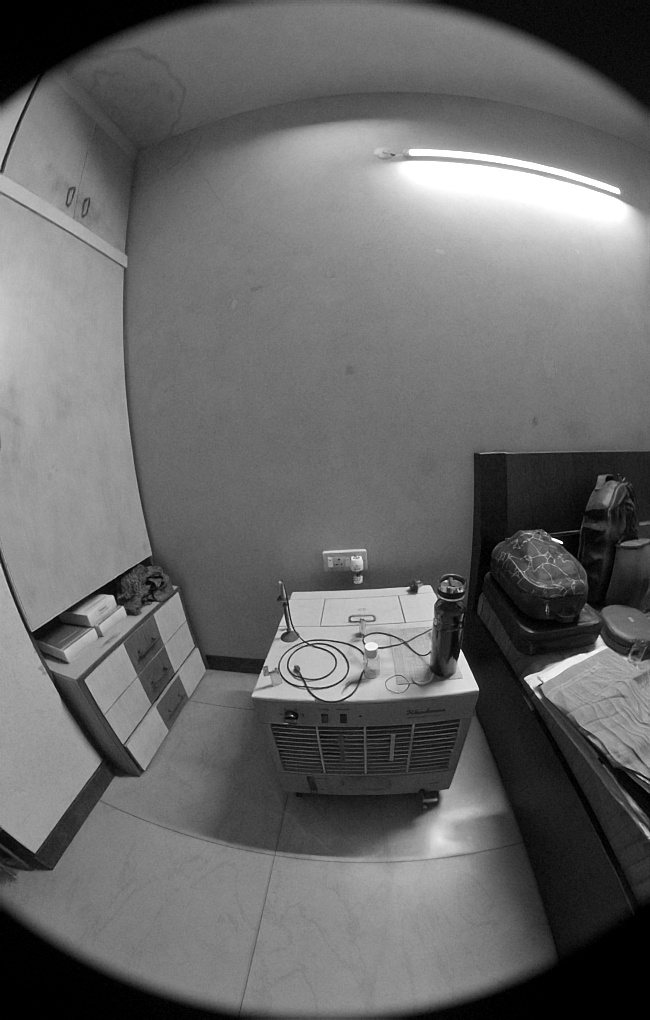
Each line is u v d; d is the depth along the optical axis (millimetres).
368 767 662
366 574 1207
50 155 408
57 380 749
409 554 1168
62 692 685
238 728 1044
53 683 655
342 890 431
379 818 642
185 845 539
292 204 883
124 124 612
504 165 713
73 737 644
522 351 935
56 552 755
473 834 525
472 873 412
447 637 579
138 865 439
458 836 532
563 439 990
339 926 332
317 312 993
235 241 943
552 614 640
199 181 868
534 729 560
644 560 657
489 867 413
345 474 1123
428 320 957
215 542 1247
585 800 316
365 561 1159
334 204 869
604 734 326
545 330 899
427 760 637
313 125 753
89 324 854
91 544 916
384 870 476
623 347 849
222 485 1185
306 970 219
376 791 622
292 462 1134
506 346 940
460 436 1043
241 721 1082
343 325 996
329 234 908
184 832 582
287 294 985
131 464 1167
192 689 1225
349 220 884
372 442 1086
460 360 978
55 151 416
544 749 495
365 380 1036
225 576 1280
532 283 858
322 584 1237
